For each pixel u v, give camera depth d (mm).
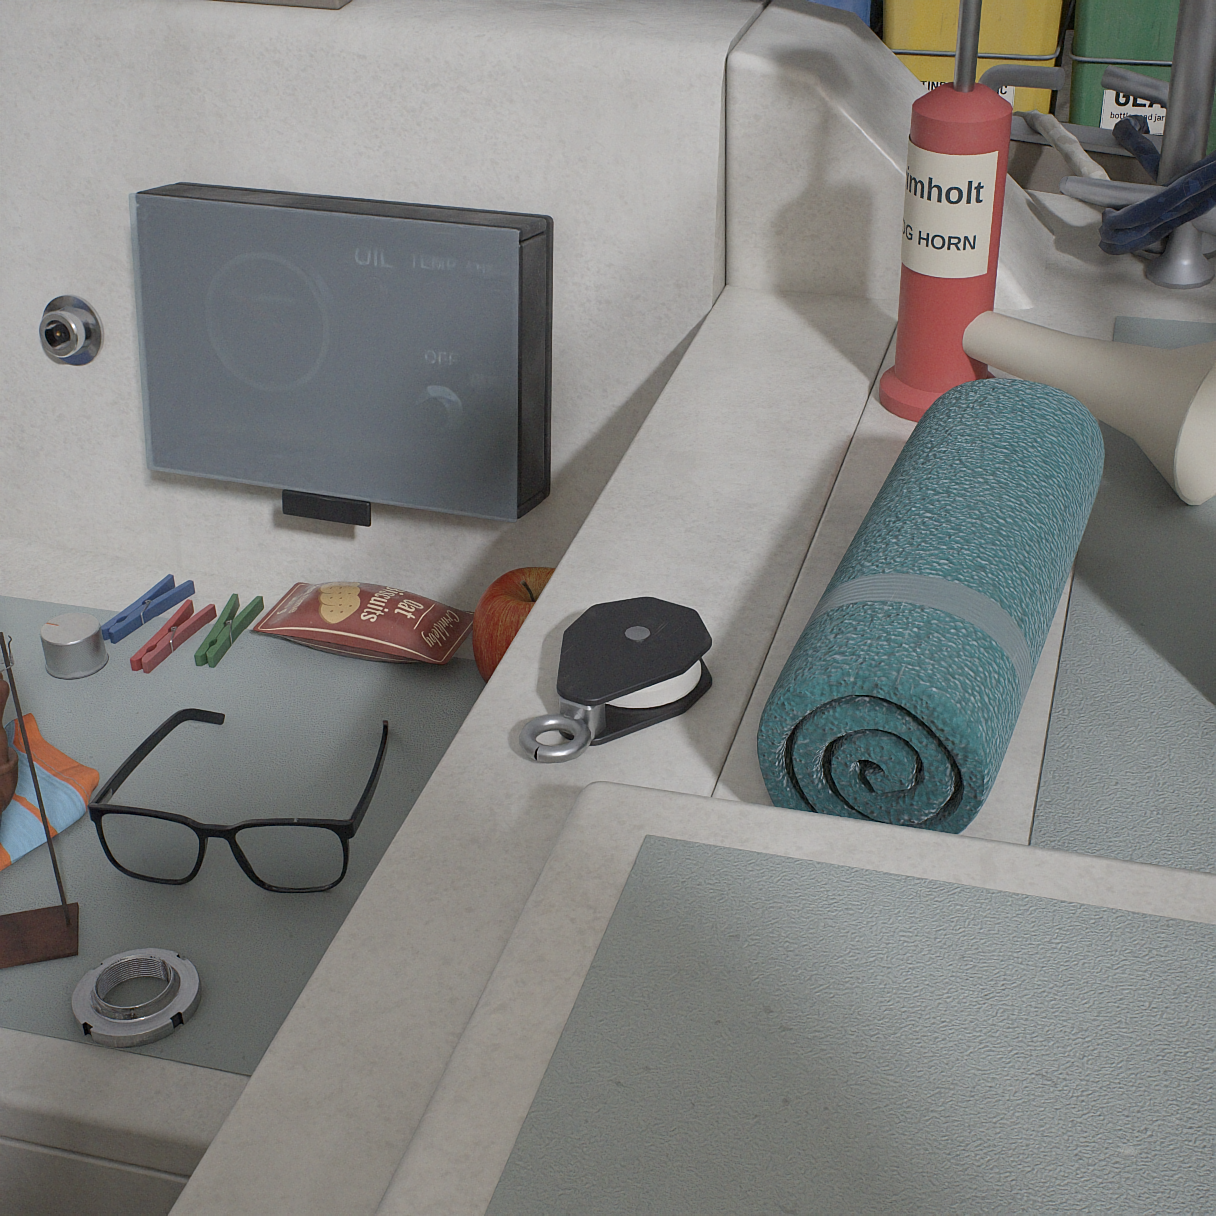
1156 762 710
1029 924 568
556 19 1100
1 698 886
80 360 1250
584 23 1091
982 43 3759
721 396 985
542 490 1151
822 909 576
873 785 644
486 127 1100
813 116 1041
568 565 846
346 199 1136
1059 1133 500
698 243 1077
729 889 585
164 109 1171
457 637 1162
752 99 1046
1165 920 567
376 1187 554
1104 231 1091
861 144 1041
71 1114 874
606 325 1113
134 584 1265
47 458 1291
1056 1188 485
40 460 1293
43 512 1307
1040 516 724
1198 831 675
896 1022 535
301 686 1154
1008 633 663
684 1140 502
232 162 1166
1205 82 1077
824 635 655
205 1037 907
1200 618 791
